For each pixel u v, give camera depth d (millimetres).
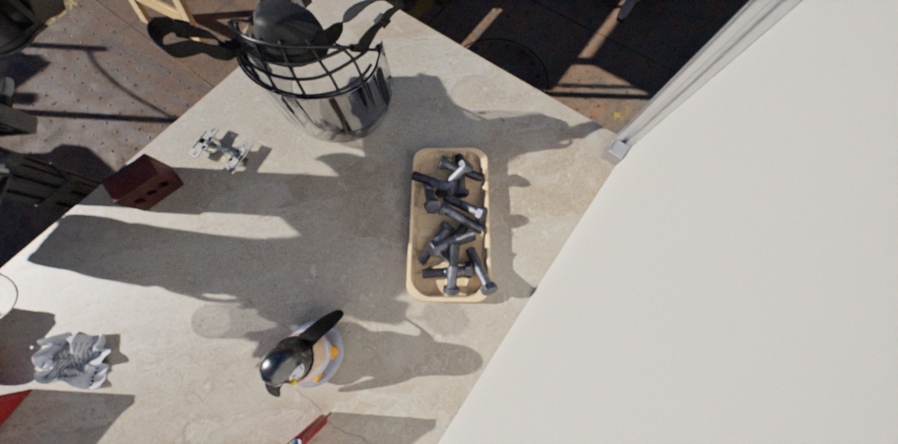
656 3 1720
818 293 104
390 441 428
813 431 83
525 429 224
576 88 1565
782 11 290
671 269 187
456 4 1737
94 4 1783
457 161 536
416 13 1733
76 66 1654
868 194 111
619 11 1650
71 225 531
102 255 514
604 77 1582
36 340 477
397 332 470
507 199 532
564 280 374
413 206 508
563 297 336
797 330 102
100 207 540
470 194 534
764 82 240
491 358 457
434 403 441
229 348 468
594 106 1532
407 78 611
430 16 1725
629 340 179
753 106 230
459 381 449
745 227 154
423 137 571
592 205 506
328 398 445
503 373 357
